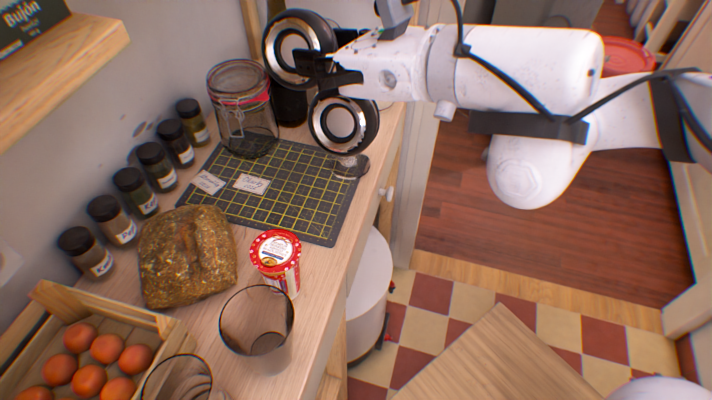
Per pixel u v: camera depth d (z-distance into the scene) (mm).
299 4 962
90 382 548
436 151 2080
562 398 630
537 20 1538
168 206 774
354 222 752
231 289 671
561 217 1831
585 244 1746
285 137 888
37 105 326
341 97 525
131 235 702
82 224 666
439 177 1974
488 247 1736
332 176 816
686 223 1681
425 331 1517
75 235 619
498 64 358
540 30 353
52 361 563
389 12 411
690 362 1400
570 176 375
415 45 414
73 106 603
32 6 354
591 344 1490
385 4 409
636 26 2771
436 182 1955
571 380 646
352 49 445
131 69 691
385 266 1213
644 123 395
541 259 1701
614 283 1636
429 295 1603
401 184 1312
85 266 641
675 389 347
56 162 597
